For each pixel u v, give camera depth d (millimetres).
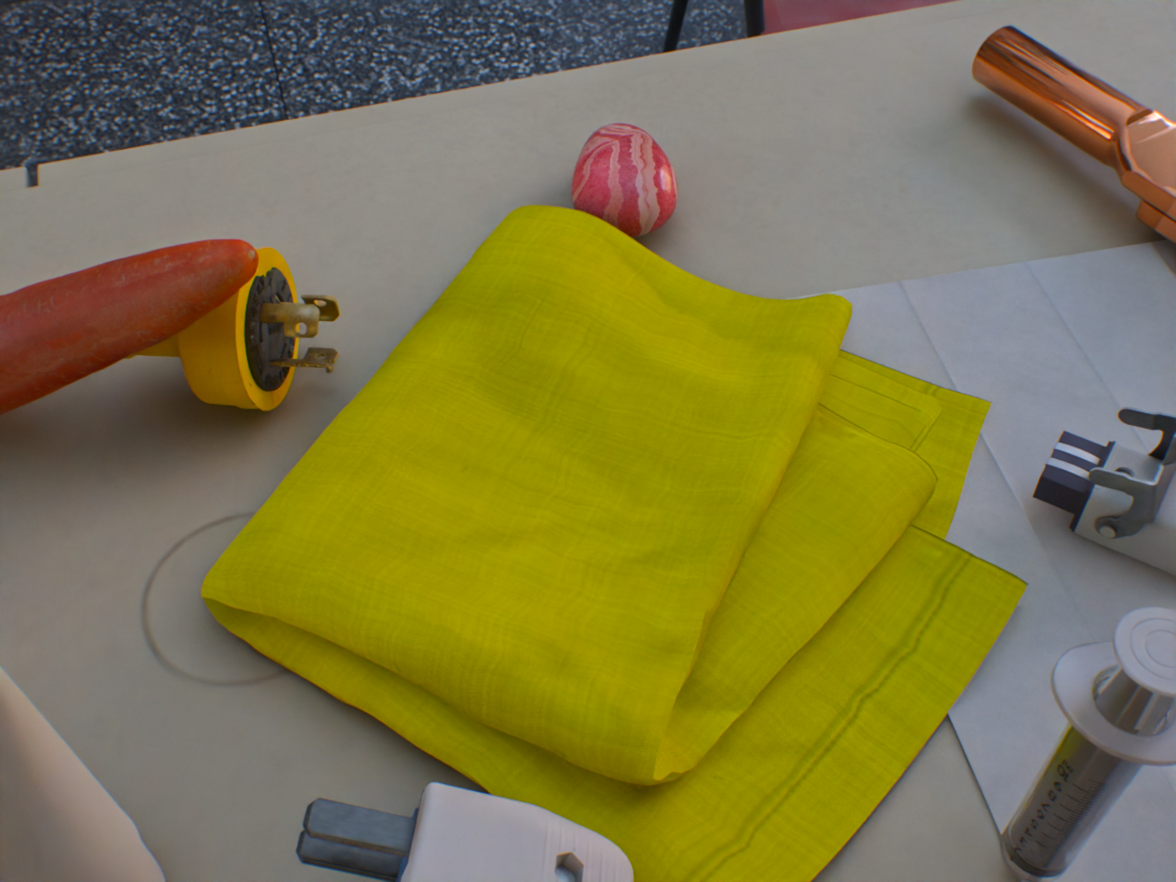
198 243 389
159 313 390
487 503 400
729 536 382
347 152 549
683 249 505
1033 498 420
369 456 403
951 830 348
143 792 359
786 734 362
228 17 2234
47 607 399
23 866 270
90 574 407
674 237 509
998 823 348
